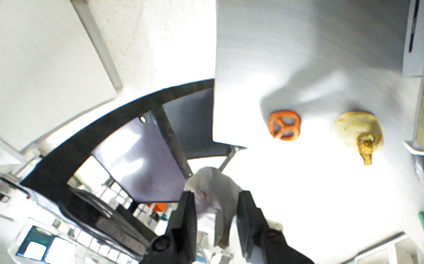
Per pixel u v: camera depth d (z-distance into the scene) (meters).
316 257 2.446
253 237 0.072
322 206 1.300
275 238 0.067
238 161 1.022
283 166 0.991
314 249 2.194
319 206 1.313
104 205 0.187
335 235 1.685
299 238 2.009
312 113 0.091
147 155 0.356
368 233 1.417
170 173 0.468
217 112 0.103
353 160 0.129
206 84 0.260
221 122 0.118
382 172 0.123
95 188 1.361
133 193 0.619
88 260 2.023
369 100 0.051
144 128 0.232
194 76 0.296
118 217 0.242
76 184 0.985
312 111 0.088
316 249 2.175
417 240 0.194
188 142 0.690
